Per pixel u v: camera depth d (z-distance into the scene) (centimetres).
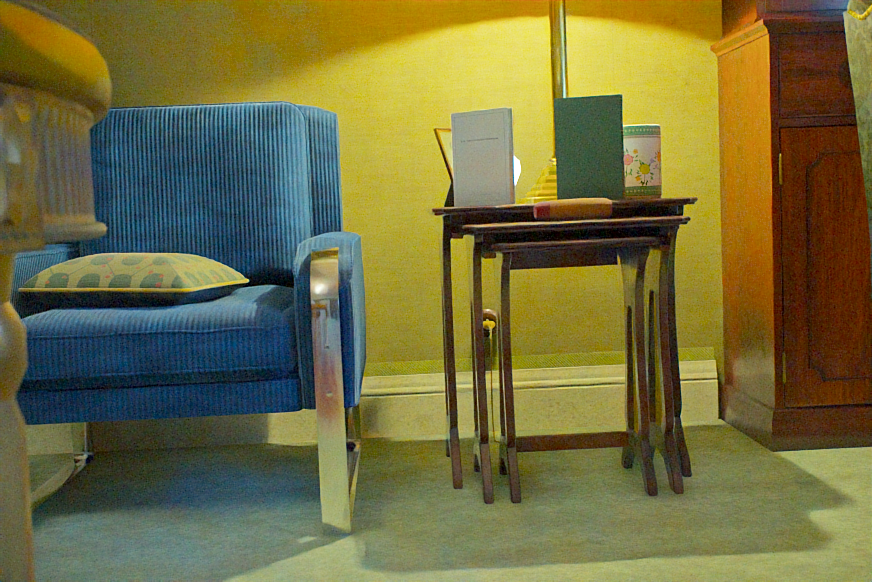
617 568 169.8
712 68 273.2
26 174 46.1
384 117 270.8
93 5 265.9
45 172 50.9
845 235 240.0
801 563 168.5
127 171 238.5
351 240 211.5
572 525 193.4
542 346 276.9
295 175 241.6
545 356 276.9
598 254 228.4
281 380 191.5
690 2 271.7
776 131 237.5
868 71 191.9
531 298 275.9
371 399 274.2
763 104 240.8
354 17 268.6
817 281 240.6
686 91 273.4
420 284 274.4
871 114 192.5
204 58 267.9
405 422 275.0
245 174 239.3
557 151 223.4
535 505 207.2
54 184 52.4
